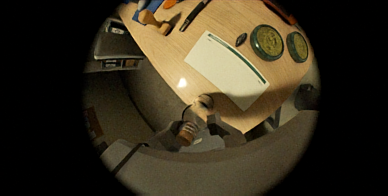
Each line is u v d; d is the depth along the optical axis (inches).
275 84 3.73
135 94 57.21
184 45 4.91
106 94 35.80
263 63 3.70
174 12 4.11
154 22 3.44
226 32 3.85
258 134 22.88
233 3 2.72
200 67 5.03
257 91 4.30
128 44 13.13
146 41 5.75
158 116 52.78
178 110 44.09
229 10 3.11
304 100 5.14
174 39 4.96
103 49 5.63
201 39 4.41
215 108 5.61
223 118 5.66
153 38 5.43
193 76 5.41
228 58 4.35
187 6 3.68
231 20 3.41
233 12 3.09
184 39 4.76
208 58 4.71
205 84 5.32
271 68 3.57
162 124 54.33
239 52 4.00
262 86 4.09
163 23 4.10
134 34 6.03
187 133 2.09
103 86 34.76
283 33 2.23
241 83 4.54
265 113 4.49
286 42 2.36
